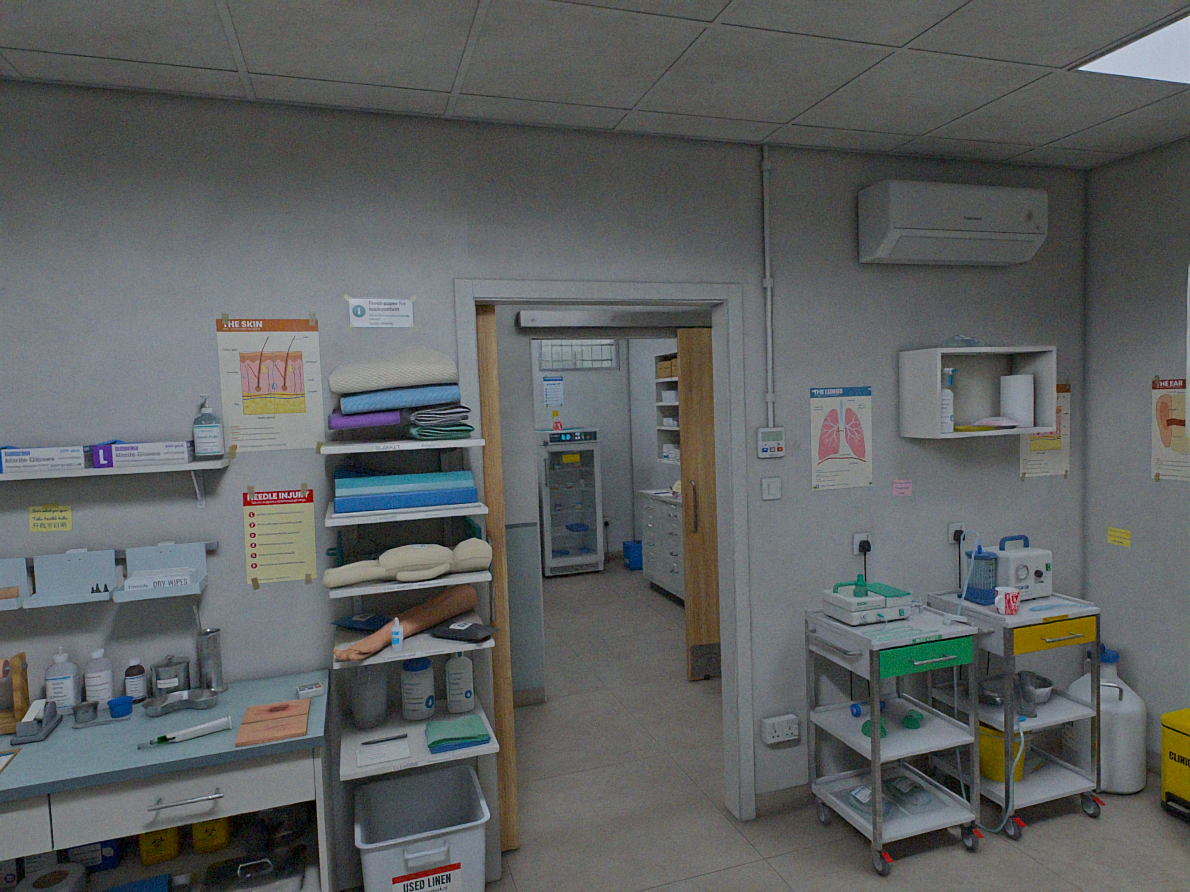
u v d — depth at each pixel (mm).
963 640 2745
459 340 2596
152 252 2302
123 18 1863
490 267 2630
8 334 2198
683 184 2845
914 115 2705
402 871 2223
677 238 2848
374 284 2510
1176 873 2653
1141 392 3290
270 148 2391
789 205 2994
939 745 2736
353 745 2297
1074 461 3542
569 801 3255
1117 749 3137
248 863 2097
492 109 2501
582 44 2073
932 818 2793
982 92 2522
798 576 3093
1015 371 3362
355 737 2353
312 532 2486
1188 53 2278
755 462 3003
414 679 2452
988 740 3032
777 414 3024
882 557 3222
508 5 1858
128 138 2268
